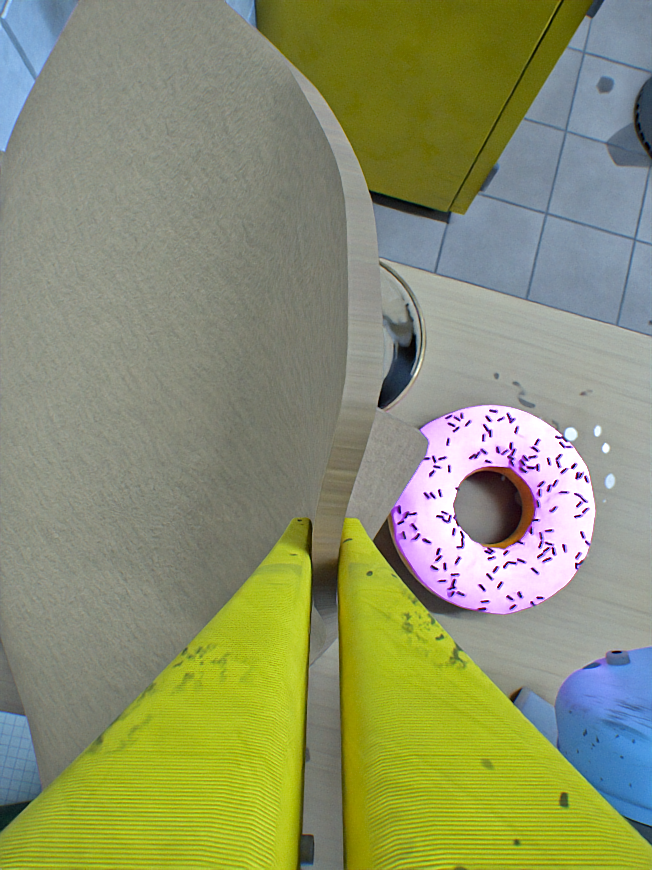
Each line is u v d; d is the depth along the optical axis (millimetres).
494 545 316
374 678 63
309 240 105
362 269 78
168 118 152
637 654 205
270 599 78
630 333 356
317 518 85
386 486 235
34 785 308
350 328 71
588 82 1379
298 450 122
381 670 64
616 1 1410
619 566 339
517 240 1322
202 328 142
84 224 169
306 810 314
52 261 175
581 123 1365
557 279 1316
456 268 1307
